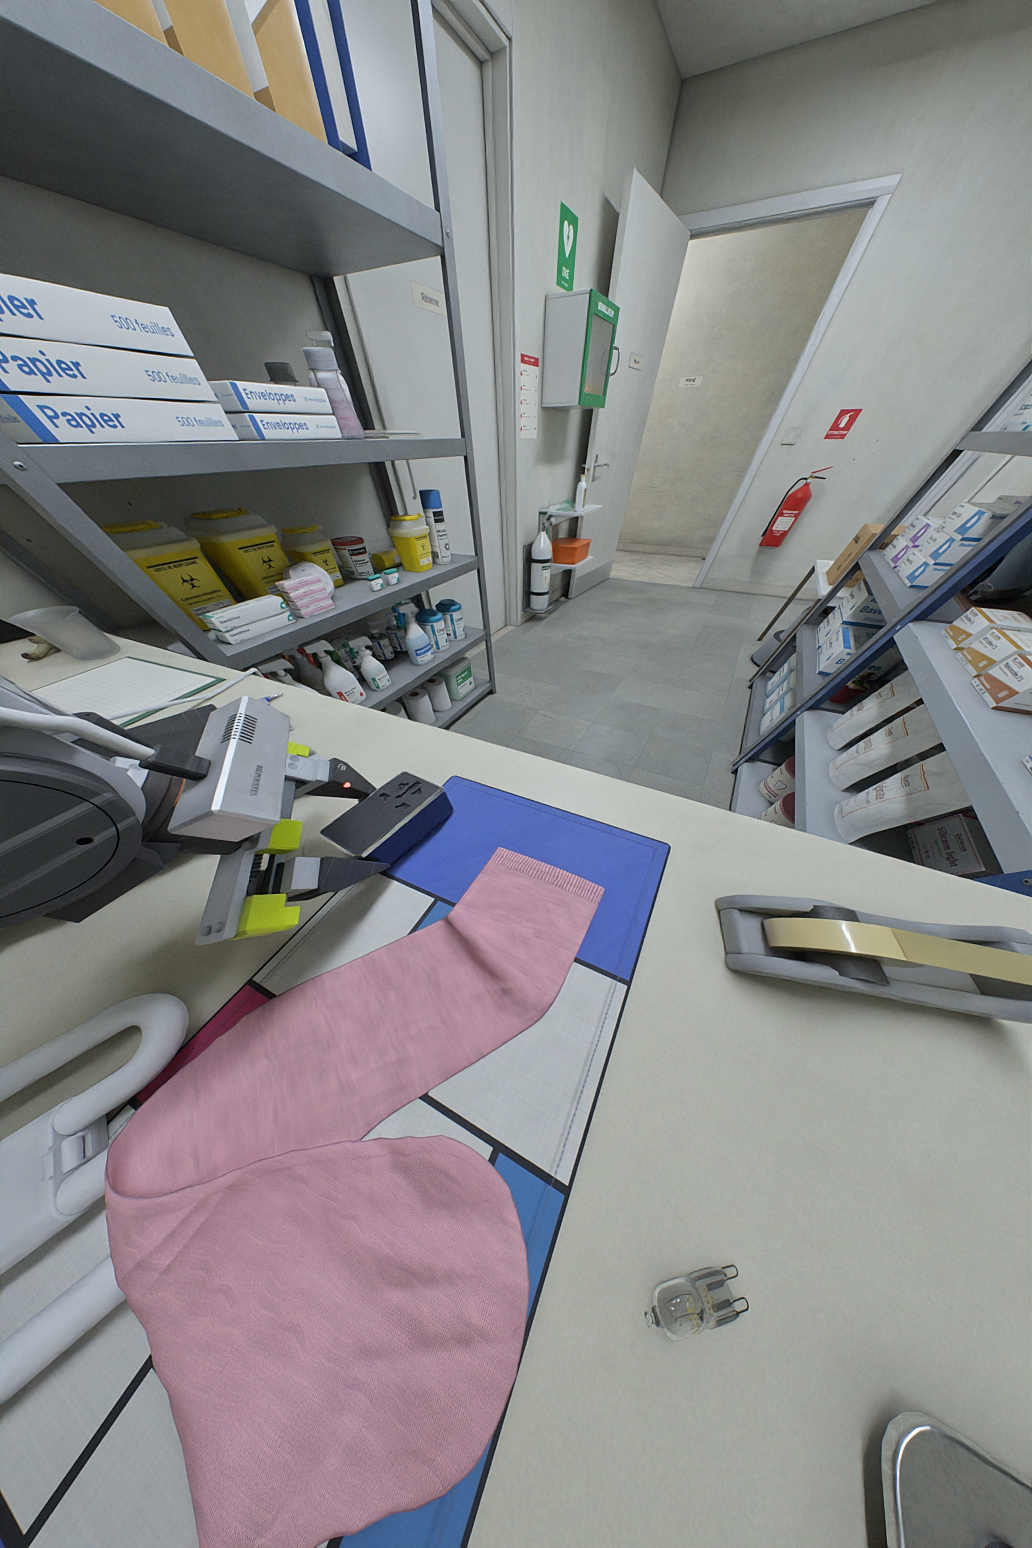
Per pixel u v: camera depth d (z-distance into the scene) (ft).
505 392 4.939
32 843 0.273
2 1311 0.434
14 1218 0.437
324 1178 0.501
